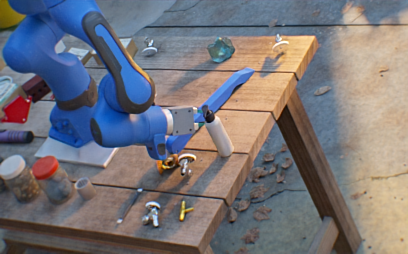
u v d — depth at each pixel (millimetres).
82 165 2839
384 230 3318
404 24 4080
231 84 2786
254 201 3665
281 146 3828
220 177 2565
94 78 3151
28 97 3113
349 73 3989
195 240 2432
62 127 2919
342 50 4116
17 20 5415
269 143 3869
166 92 2939
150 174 2688
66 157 2878
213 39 3046
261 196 3664
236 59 2920
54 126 2918
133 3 5083
